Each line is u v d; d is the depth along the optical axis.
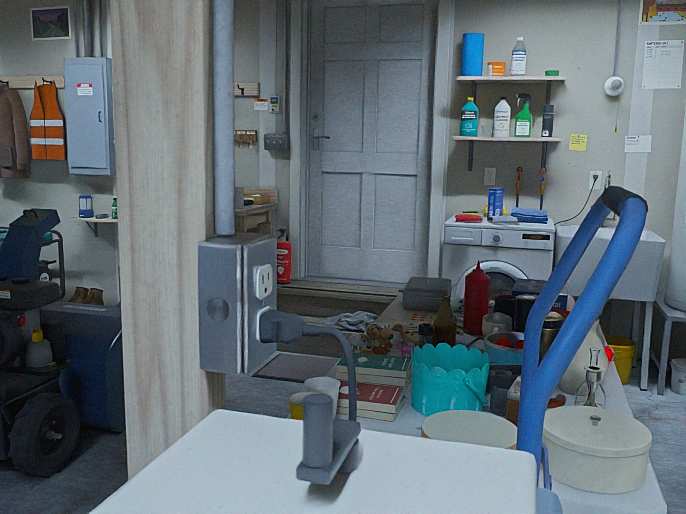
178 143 0.575
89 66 4.892
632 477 1.176
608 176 3.930
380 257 4.754
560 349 0.676
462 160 4.370
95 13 4.922
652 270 3.607
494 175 4.325
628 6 3.954
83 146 5.017
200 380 0.608
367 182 4.690
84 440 2.987
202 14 0.551
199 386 0.610
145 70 0.572
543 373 0.683
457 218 3.938
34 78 5.135
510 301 2.160
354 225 4.782
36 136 5.102
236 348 0.572
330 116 4.698
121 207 0.601
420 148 4.549
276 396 3.559
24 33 5.116
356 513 0.397
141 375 0.625
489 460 0.468
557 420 1.272
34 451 2.535
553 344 0.684
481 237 4.226
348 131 4.681
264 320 0.586
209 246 0.563
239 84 4.685
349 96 4.638
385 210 4.702
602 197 0.872
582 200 4.207
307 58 4.630
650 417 3.378
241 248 0.559
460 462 0.464
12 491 2.539
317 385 1.462
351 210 4.770
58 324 2.865
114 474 2.687
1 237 4.770
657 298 4.018
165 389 0.620
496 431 1.313
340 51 4.589
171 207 0.587
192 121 0.568
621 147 4.093
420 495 0.419
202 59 0.557
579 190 4.202
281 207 4.771
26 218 2.941
